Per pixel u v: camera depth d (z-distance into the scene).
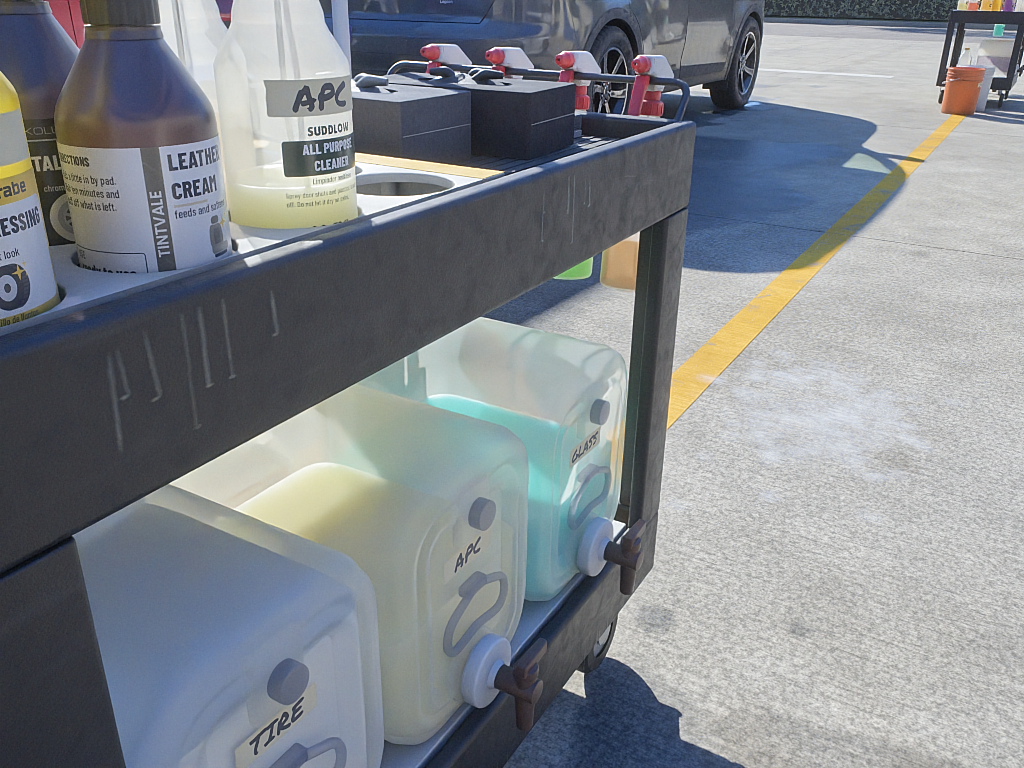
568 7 4.835
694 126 1.058
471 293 0.700
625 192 0.921
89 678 0.457
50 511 0.416
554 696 1.073
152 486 0.466
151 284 0.467
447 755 0.869
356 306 0.579
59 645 0.437
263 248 0.531
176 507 0.729
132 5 0.454
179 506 0.731
